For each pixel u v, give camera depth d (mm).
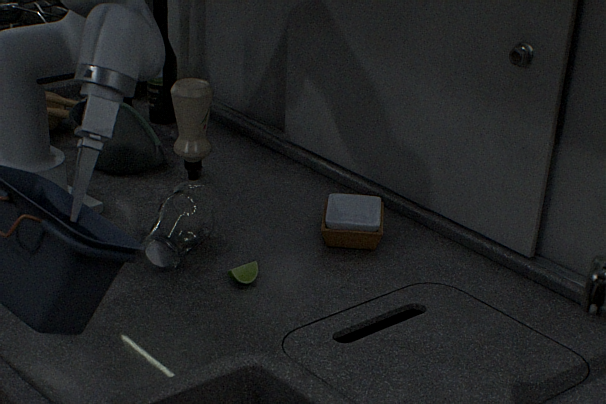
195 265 1669
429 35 1694
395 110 1807
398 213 1858
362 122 1880
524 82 1577
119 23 1349
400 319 1649
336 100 1916
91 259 1288
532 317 1571
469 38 1633
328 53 1893
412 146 1802
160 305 1561
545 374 1443
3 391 1317
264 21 2040
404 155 1824
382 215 1761
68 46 1679
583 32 1498
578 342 1516
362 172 1922
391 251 1734
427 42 1702
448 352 1481
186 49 2273
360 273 1667
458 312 1576
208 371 1364
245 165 2013
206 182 1940
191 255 1697
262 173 1984
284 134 2091
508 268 1698
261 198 1890
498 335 1525
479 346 1498
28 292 1308
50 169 1733
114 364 1425
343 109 1909
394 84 1789
